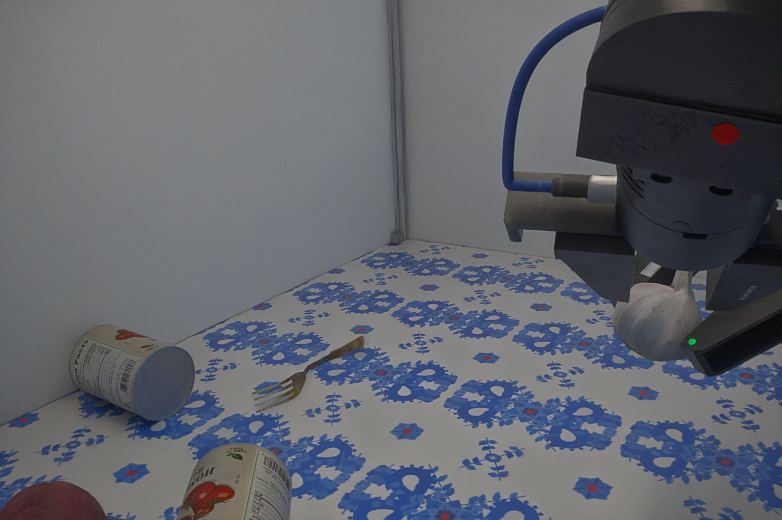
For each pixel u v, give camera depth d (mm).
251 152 950
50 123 694
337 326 913
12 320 686
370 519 532
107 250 772
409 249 1252
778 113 142
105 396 689
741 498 536
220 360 824
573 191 271
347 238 1177
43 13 671
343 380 762
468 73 1158
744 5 122
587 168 1091
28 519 423
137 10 764
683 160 160
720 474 567
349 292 1041
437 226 1279
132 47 765
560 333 862
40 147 688
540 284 1042
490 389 728
